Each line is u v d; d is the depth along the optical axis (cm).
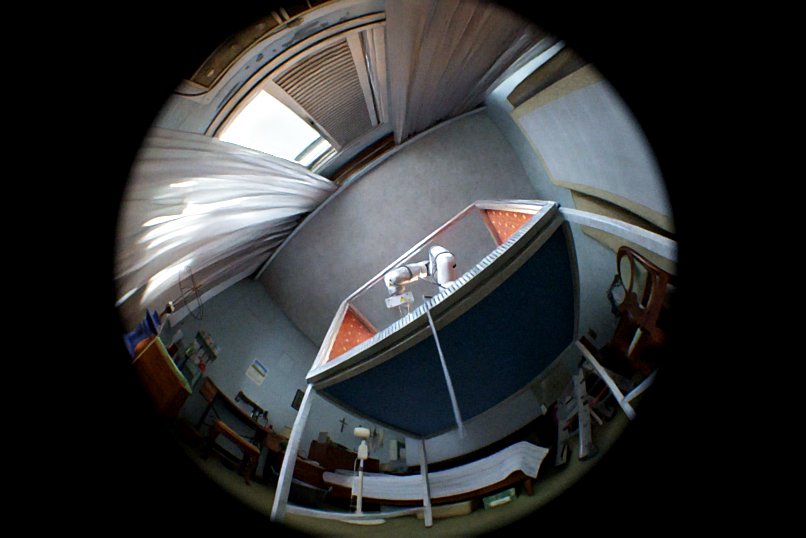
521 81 62.7
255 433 76.4
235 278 175.1
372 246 240.9
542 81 34.5
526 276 49.9
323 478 66.8
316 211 217.3
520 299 52.3
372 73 62.9
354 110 101.5
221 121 24.1
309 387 60.3
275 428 109.5
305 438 130.7
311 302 264.2
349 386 63.0
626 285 38.8
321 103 71.1
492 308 52.8
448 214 229.6
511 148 196.7
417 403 67.4
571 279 51.0
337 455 116.8
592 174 52.1
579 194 107.9
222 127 27.0
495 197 221.5
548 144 86.9
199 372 55.9
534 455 27.7
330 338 94.5
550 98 37.3
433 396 65.8
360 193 220.9
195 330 93.8
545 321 56.2
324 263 246.7
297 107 60.5
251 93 23.9
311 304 265.3
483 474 37.1
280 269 248.5
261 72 16.9
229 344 138.1
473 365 60.4
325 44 19.8
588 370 50.9
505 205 78.7
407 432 78.9
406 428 77.4
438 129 194.5
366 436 99.6
